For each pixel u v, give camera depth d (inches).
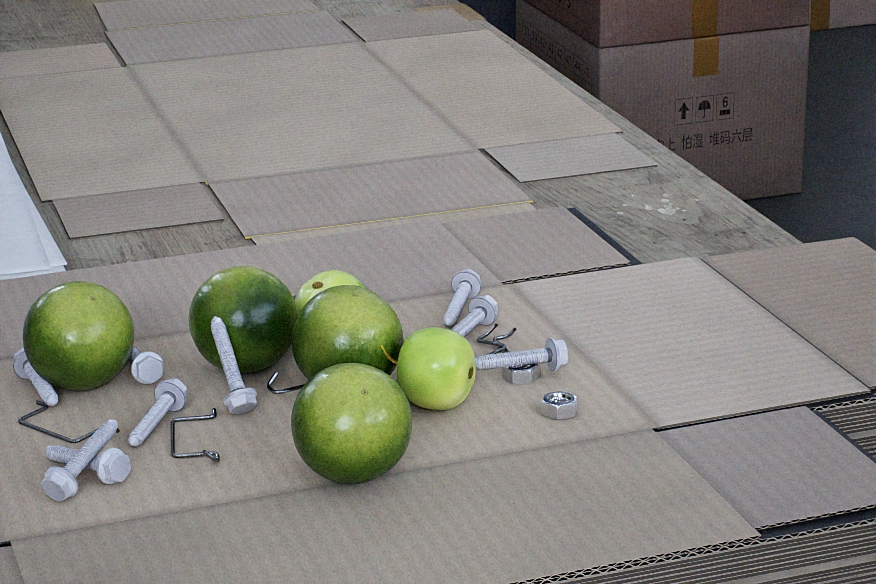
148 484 40.07
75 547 37.89
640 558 37.17
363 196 59.42
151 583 36.66
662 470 40.21
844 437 41.53
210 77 70.43
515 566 36.97
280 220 57.76
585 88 146.96
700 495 39.26
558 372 44.40
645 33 144.37
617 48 144.11
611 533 38.00
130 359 44.77
